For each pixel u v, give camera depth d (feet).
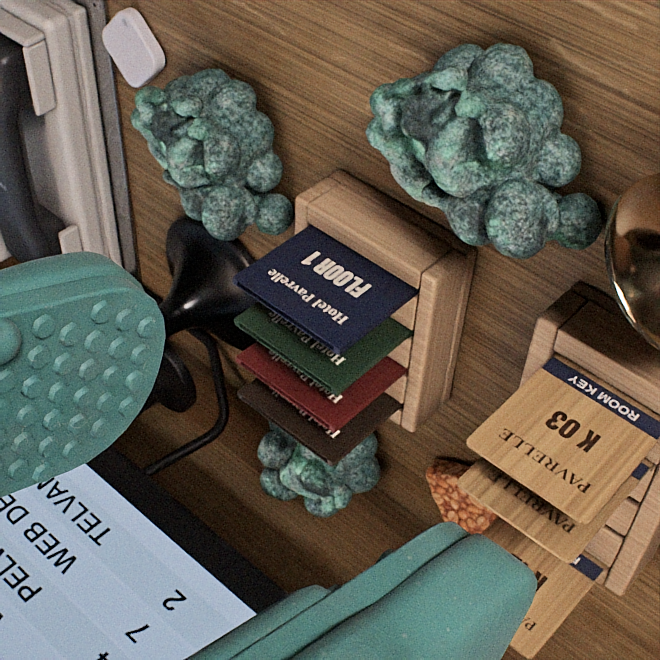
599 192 1.262
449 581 0.295
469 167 1.202
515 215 1.172
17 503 1.935
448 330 1.544
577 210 1.239
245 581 1.843
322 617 0.269
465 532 0.328
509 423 1.238
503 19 1.219
